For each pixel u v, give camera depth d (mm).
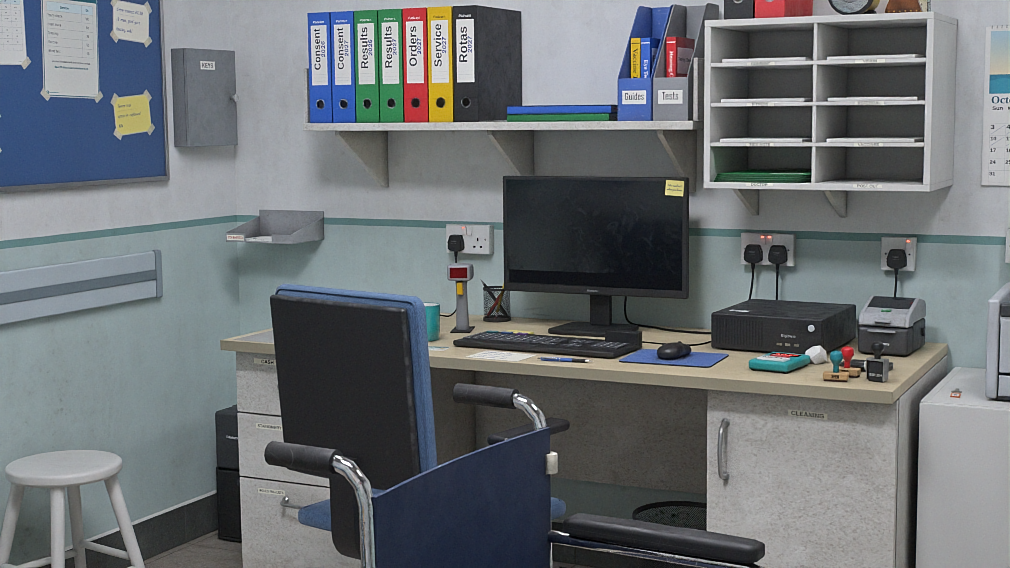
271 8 4527
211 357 4593
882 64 3516
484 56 3937
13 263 3818
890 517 3161
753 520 3305
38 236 3895
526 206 3963
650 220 3818
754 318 3563
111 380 4179
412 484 1858
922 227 3703
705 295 3988
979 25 3586
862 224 3772
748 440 3289
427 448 2925
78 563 3920
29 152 3831
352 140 4209
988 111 3594
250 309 4694
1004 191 3604
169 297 4395
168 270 4386
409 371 2882
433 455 2933
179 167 4411
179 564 4294
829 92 3575
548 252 3951
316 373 3048
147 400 4325
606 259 3882
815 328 3489
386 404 2932
